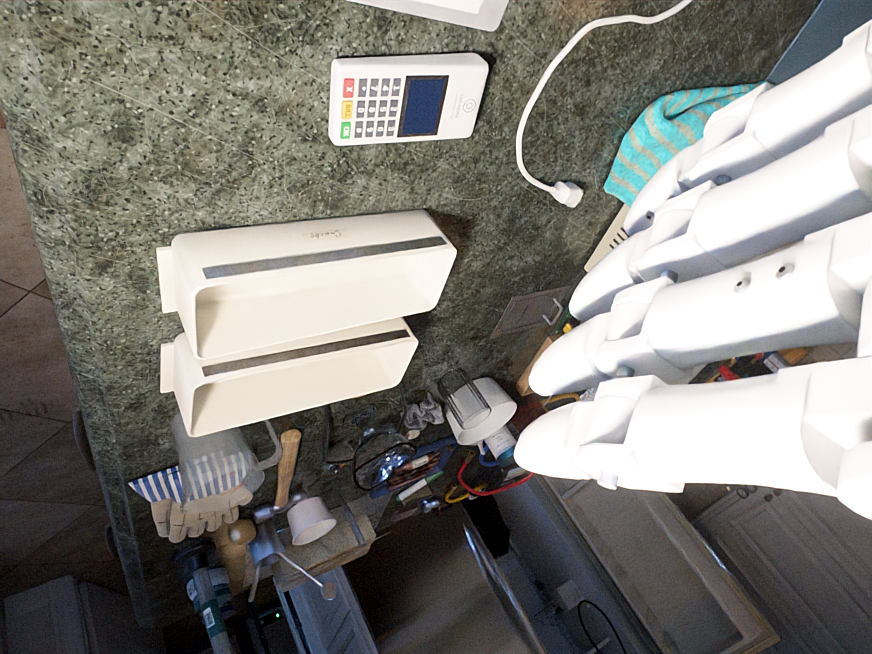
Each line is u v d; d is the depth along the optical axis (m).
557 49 0.588
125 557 0.955
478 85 0.526
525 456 0.114
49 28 0.356
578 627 2.969
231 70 0.432
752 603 2.403
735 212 0.089
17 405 1.746
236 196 0.519
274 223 0.565
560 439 0.099
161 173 0.465
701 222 0.094
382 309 0.667
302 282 0.646
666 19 0.639
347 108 0.483
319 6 0.431
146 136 0.436
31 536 2.292
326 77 0.477
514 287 0.922
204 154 0.472
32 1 0.342
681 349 0.087
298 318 0.618
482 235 0.766
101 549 2.656
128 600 3.158
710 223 0.093
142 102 0.416
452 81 0.511
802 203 0.080
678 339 0.087
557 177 0.756
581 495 2.895
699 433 0.071
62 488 2.164
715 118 0.108
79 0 0.353
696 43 0.698
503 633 2.444
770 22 0.745
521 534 3.236
